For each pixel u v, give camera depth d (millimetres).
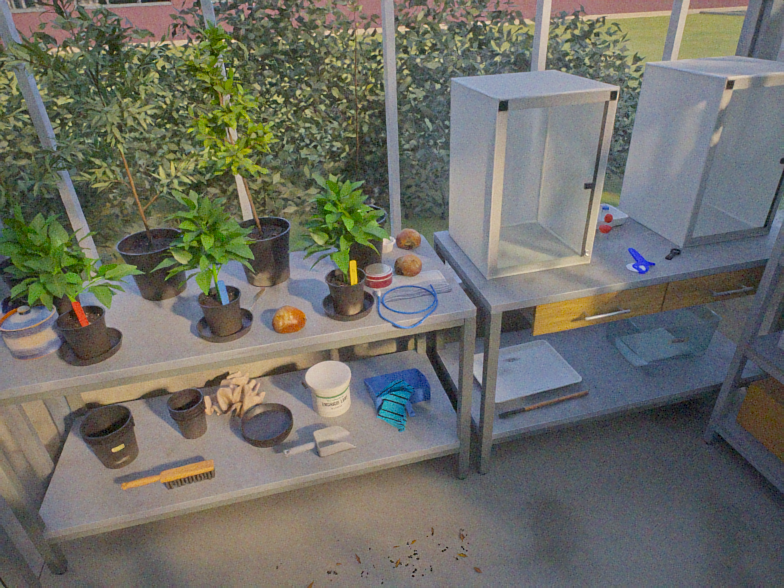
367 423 2043
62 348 1513
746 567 1715
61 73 1419
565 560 1761
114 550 1856
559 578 1709
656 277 1778
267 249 1735
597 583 1690
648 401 2103
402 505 1972
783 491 1839
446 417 2054
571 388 2170
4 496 1567
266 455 1922
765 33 2047
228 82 1582
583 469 2083
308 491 2043
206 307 1495
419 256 1981
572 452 2159
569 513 1914
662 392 2128
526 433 2017
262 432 1986
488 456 2024
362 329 1586
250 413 2055
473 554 1792
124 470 1886
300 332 1576
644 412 2339
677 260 1875
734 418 2097
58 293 1271
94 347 1483
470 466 2118
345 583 1722
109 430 1945
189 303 1748
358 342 1610
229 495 1793
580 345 2419
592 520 1886
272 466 1877
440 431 1991
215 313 1513
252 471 1861
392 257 1983
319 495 2025
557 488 2010
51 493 1810
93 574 1781
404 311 1654
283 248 1780
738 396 2402
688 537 1814
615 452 2150
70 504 1768
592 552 1781
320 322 1619
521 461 2129
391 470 2116
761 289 1796
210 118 1633
